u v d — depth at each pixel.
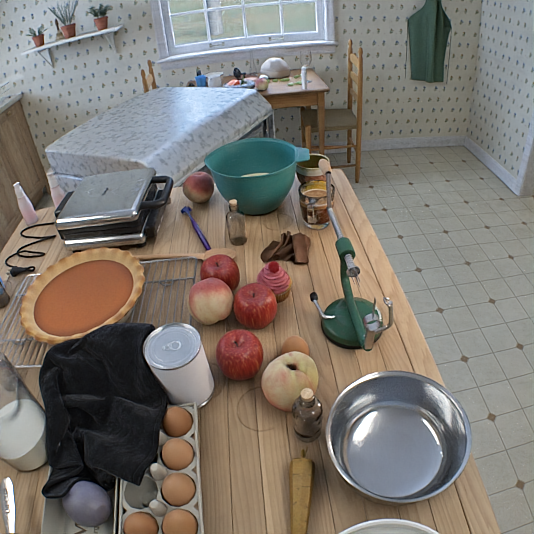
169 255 0.843
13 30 2.335
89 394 0.539
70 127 2.901
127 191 0.894
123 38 2.535
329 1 2.506
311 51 2.737
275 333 0.678
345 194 1.007
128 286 0.711
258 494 0.468
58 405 0.495
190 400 0.553
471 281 2.011
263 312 0.649
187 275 0.810
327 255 0.827
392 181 2.865
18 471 0.487
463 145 3.318
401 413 0.533
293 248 0.815
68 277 0.743
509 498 1.145
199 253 0.842
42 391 0.510
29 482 0.475
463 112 3.129
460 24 2.642
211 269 0.717
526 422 1.363
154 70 2.719
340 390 0.582
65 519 0.435
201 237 0.890
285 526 0.433
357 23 2.629
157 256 0.846
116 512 0.423
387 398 0.538
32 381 0.619
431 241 2.296
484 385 1.528
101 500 0.417
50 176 0.982
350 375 0.601
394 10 2.573
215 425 0.551
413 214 2.522
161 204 0.870
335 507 0.447
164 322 0.714
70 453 0.471
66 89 2.704
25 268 0.853
